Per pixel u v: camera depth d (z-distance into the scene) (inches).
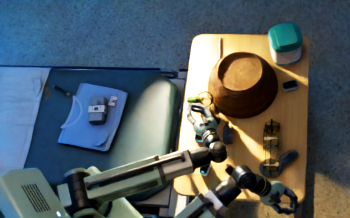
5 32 151.42
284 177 82.72
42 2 153.28
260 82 84.61
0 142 105.88
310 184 116.04
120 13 145.94
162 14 142.94
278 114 87.27
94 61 141.06
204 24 138.89
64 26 148.00
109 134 100.40
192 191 84.79
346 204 112.75
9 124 107.18
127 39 141.86
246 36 94.65
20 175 52.95
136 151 99.22
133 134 100.78
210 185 84.60
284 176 82.79
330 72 126.06
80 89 106.58
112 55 140.70
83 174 73.03
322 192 114.80
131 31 142.68
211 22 138.71
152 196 100.27
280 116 87.05
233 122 88.29
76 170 73.50
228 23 137.52
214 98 88.14
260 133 86.53
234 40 94.80
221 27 137.45
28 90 109.71
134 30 142.62
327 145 118.88
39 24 150.11
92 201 71.46
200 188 84.72
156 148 98.63
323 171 116.64
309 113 122.87
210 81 88.67
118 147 100.29
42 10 152.03
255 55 86.91
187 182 85.58
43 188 53.45
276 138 81.84
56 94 108.06
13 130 106.41
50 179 100.38
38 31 149.14
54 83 109.28
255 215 115.66
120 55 140.18
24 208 49.85
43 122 105.94
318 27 131.72
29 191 51.96
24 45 148.07
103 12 147.28
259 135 86.42
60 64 142.89
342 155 117.26
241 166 66.59
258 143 85.89
